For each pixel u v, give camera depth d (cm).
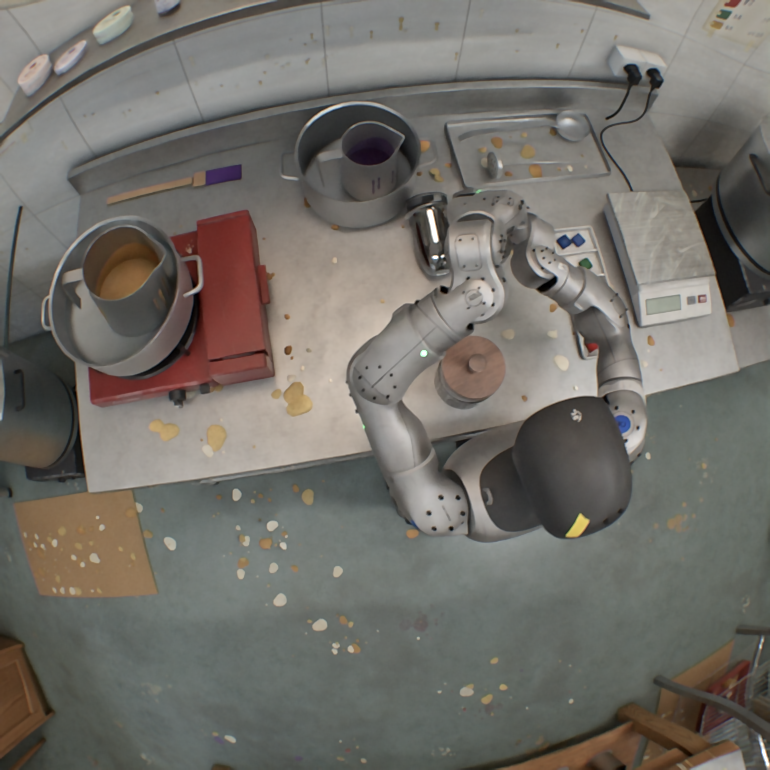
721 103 110.9
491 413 101.1
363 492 181.3
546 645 172.2
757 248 113.4
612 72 104.7
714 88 103.6
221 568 175.1
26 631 161.7
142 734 156.7
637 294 101.9
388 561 177.2
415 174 101.4
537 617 174.2
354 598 174.6
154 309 83.7
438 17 85.5
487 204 62.9
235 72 90.9
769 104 99.8
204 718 162.8
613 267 107.0
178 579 173.7
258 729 163.2
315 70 96.1
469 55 98.2
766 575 175.5
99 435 98.4
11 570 168.6
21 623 162.4
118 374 86.9
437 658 171.1
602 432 53.9
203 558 175.6
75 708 153.9
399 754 162.6
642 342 104.3
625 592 175.9
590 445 53.1
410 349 61.3
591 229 106.9
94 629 167.5
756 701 107.9
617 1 57.1
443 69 102.1
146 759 151.4
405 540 178.6
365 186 101.6
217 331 92.7
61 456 162.6
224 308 93.4
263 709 165.2
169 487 179.7
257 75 93.6
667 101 115.5
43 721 141.9
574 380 102.5
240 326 92.9
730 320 140.6
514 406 101.4
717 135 130.8
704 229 137.1
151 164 106.7
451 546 178.6
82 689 158.8
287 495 180.4
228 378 94.9
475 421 100.7
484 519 70.7
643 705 165.5
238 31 79.3
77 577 171.1
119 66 75.9
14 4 45.4
